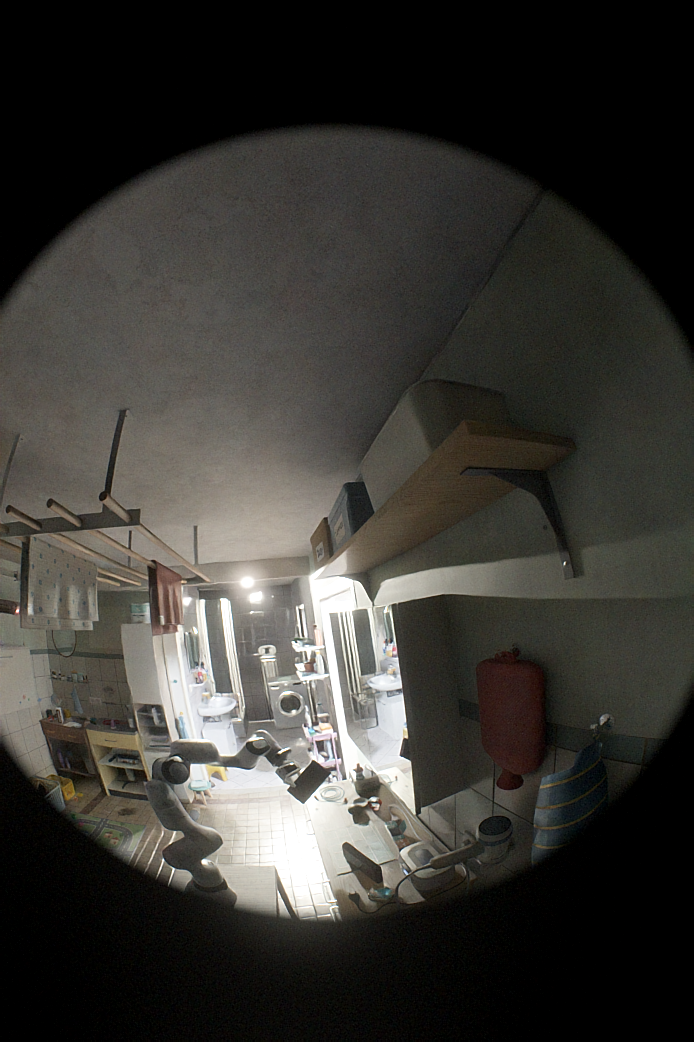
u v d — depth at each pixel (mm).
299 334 603
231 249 364
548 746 374
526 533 495
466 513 635
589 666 332
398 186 270
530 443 335
